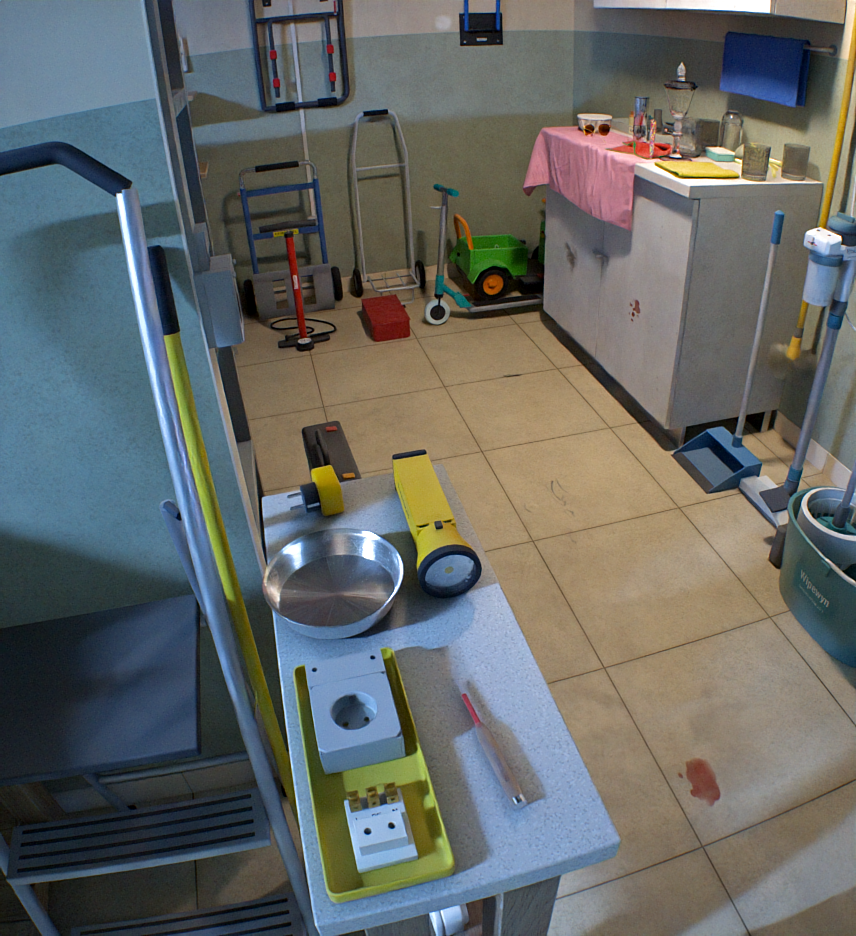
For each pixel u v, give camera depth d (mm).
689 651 1625
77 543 976
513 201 3641
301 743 609
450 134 3363
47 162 621
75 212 738
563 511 2093
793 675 1536
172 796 1357
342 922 477
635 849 1229
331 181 3347
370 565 786
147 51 667
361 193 3419
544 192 3654
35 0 603
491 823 539
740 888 1138
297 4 2846
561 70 3305
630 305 2334
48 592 1009
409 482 841
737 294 2048
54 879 809
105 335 827
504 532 2027
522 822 538
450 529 763
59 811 1234
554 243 2859
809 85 1846
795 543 1629
